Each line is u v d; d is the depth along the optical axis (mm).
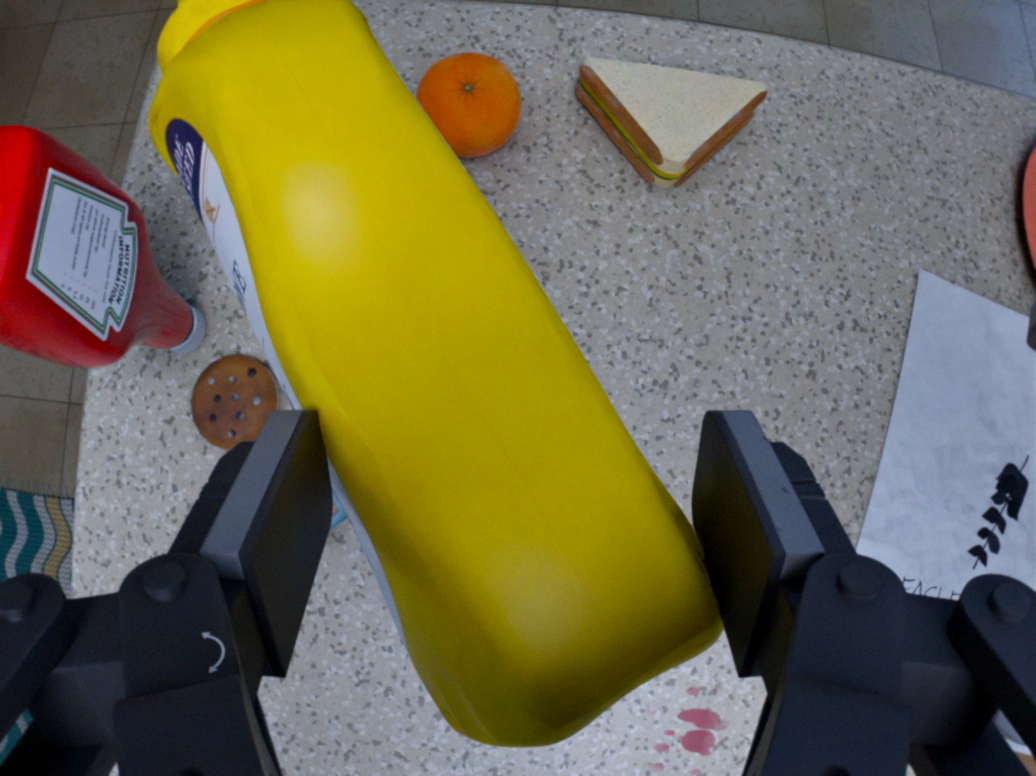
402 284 114
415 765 391
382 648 400
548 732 97
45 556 1282
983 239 439
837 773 50
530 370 111
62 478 1308
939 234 439
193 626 70
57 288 249
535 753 393
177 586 73
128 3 1459
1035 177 432
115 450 413
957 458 416
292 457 101
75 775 70
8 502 1294
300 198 112
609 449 105
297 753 390
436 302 114
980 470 415
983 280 435
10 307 223
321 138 111
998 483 414
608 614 98
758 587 87
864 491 415
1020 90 1460
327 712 394
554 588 98
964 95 455
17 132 222
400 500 104
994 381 423
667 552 102
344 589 405
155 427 415
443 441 106
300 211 112
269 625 88
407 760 391
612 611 98
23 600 68
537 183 438
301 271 113
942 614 77
